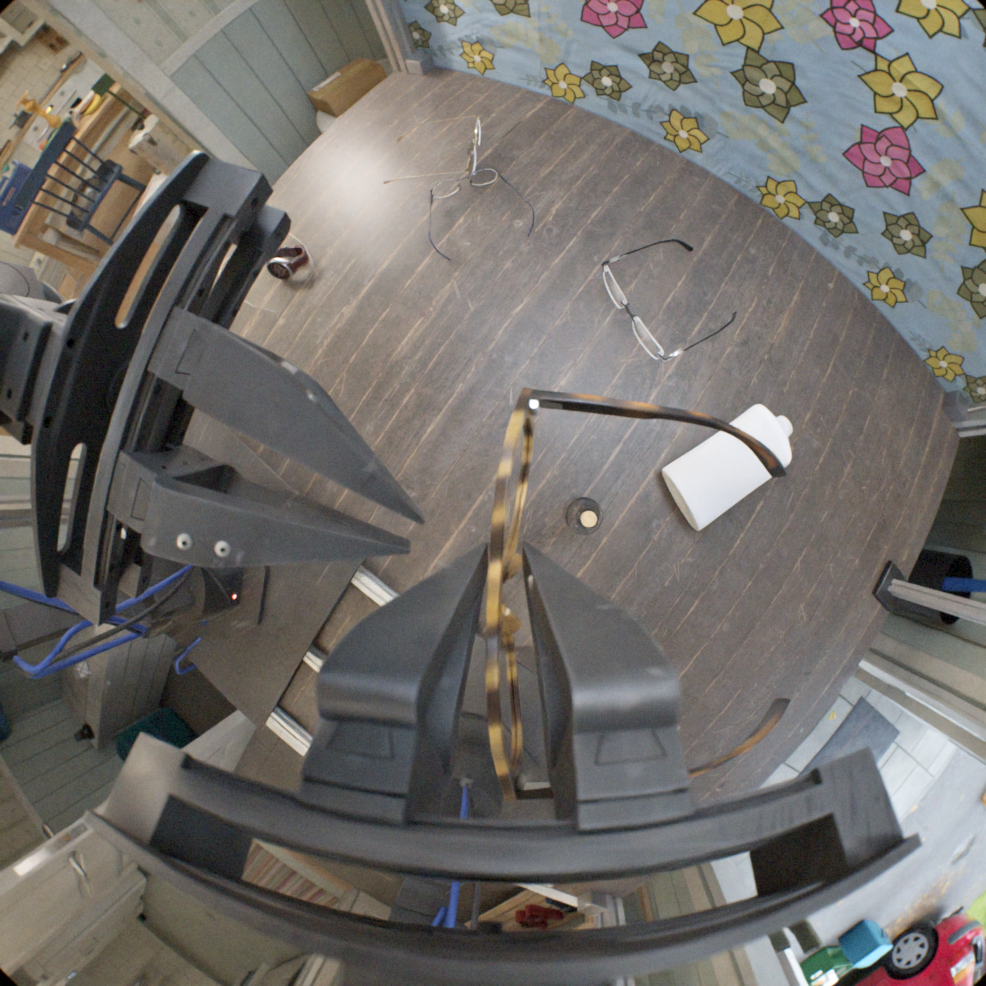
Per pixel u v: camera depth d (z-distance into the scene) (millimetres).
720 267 445
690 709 455
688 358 453
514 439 127
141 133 601
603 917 424
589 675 63
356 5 546
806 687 434
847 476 427
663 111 382
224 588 429
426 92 489
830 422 430
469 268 482
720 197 441
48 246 897
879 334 414
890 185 234
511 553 150
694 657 455
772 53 196
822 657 431
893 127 168
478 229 481
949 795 920
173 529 82
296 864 1343
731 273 443
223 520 89
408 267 491
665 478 446
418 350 490
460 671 101
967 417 356
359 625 79
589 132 461
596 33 299
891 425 415
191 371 82
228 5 323
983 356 277
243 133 683
